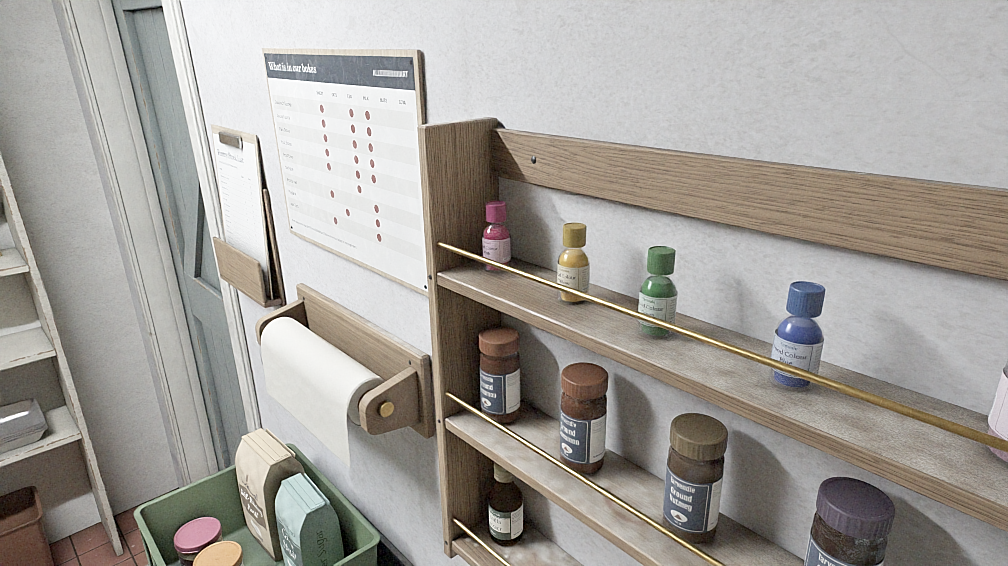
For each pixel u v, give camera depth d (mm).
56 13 2096
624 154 537
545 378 717
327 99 908
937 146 385
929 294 408
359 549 1057
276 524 1202
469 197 661
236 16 1082
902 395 421
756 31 445
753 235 484
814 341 412
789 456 512
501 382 683
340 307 1053
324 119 930
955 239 378
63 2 1911
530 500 802
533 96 617
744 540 543
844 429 386
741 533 551
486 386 691
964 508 338
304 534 1092
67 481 2509
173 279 2286
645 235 560
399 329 945
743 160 462
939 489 344
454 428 711
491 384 686
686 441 503
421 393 908
